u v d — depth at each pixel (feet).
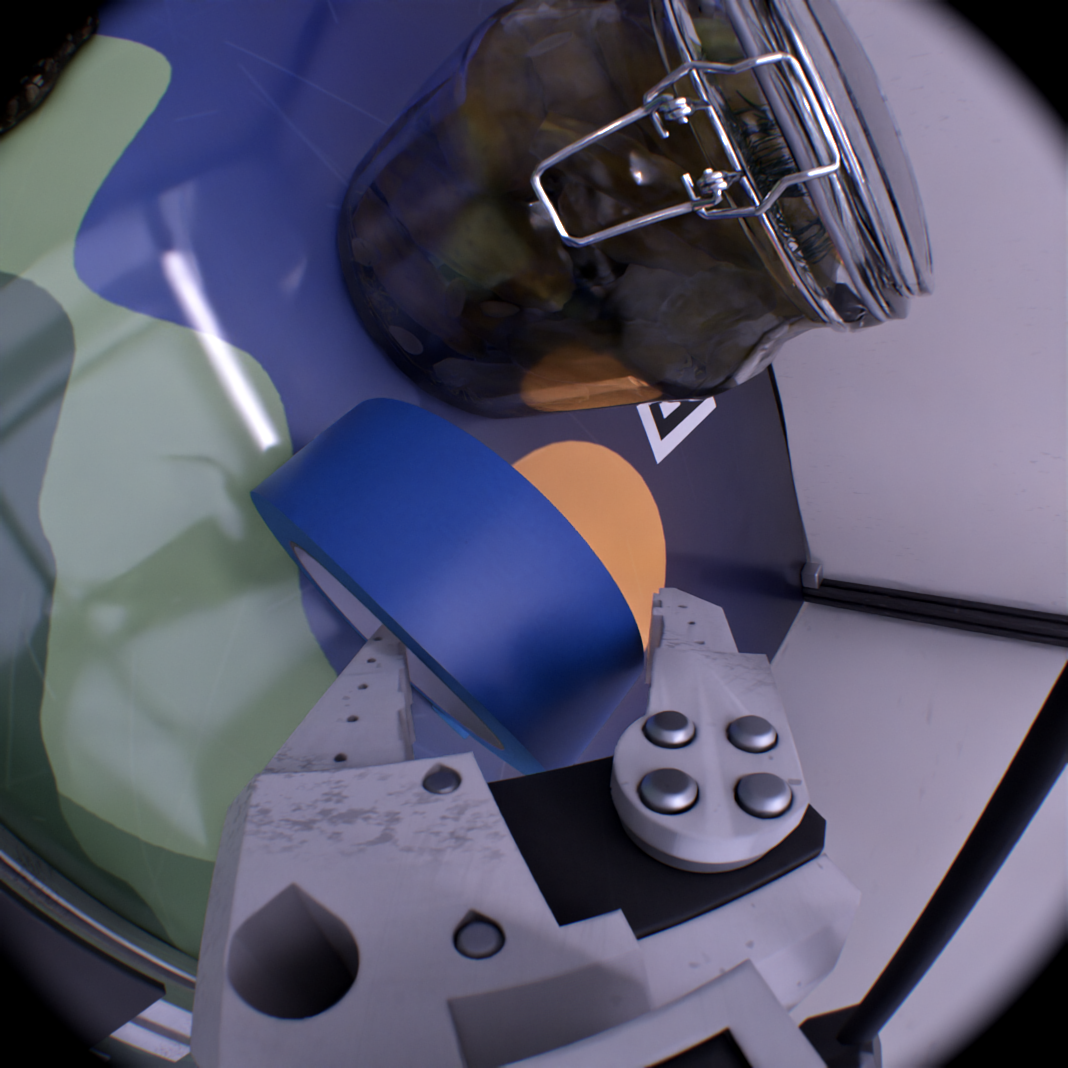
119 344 0.387
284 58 0.414
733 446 1.109
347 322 0.548
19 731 0.331
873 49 0.507
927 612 1.153
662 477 0.943
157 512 0.438
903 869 0.708
